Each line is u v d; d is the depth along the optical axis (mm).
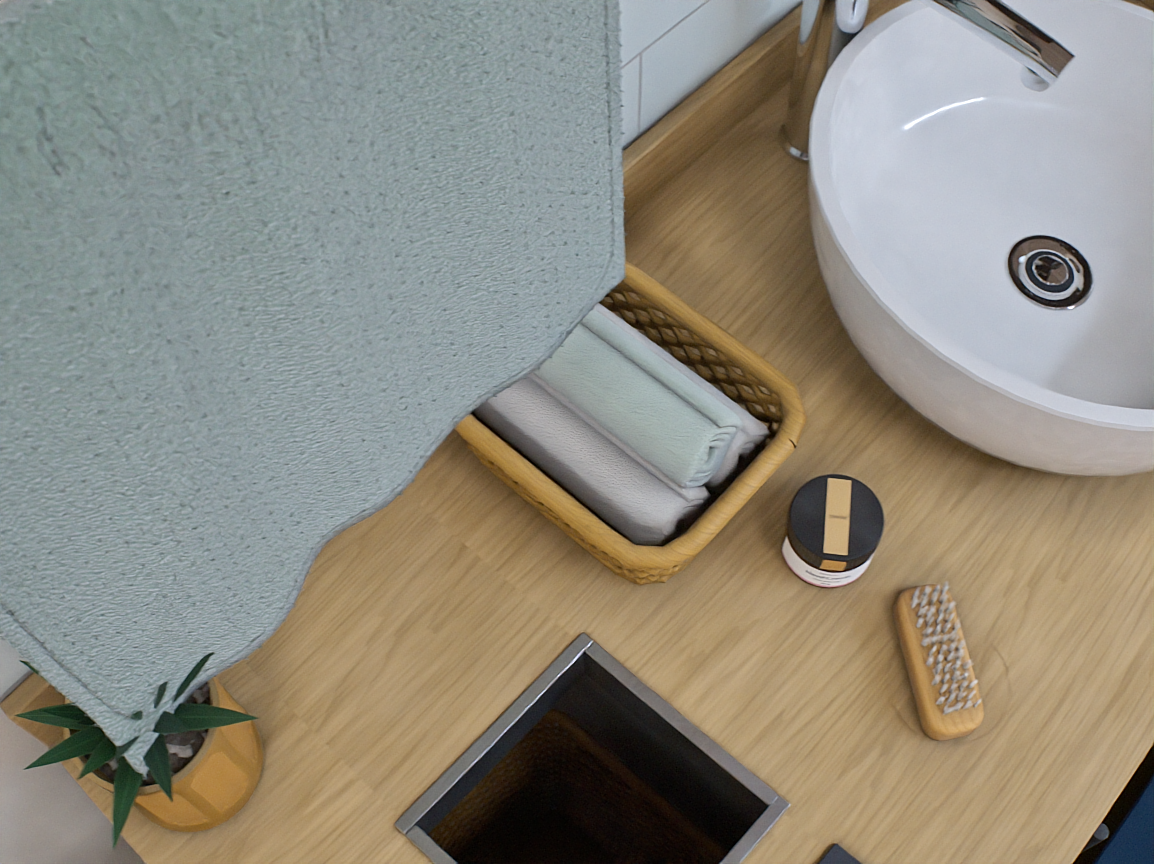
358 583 782
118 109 376
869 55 838
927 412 772
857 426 827
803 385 844
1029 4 865
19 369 413
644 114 870
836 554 734
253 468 568
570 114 590
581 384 742
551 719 1197
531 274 645
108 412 456
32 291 393
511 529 798
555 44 541
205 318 482
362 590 779
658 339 829
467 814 1240
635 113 859
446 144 527
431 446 694
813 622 759
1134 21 850
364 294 548
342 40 436
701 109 899
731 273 893
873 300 729
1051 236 874
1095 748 710
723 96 914
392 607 773
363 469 641
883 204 886
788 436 746
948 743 717
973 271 861
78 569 514
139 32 369
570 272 688
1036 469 769
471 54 494
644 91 850
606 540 717
